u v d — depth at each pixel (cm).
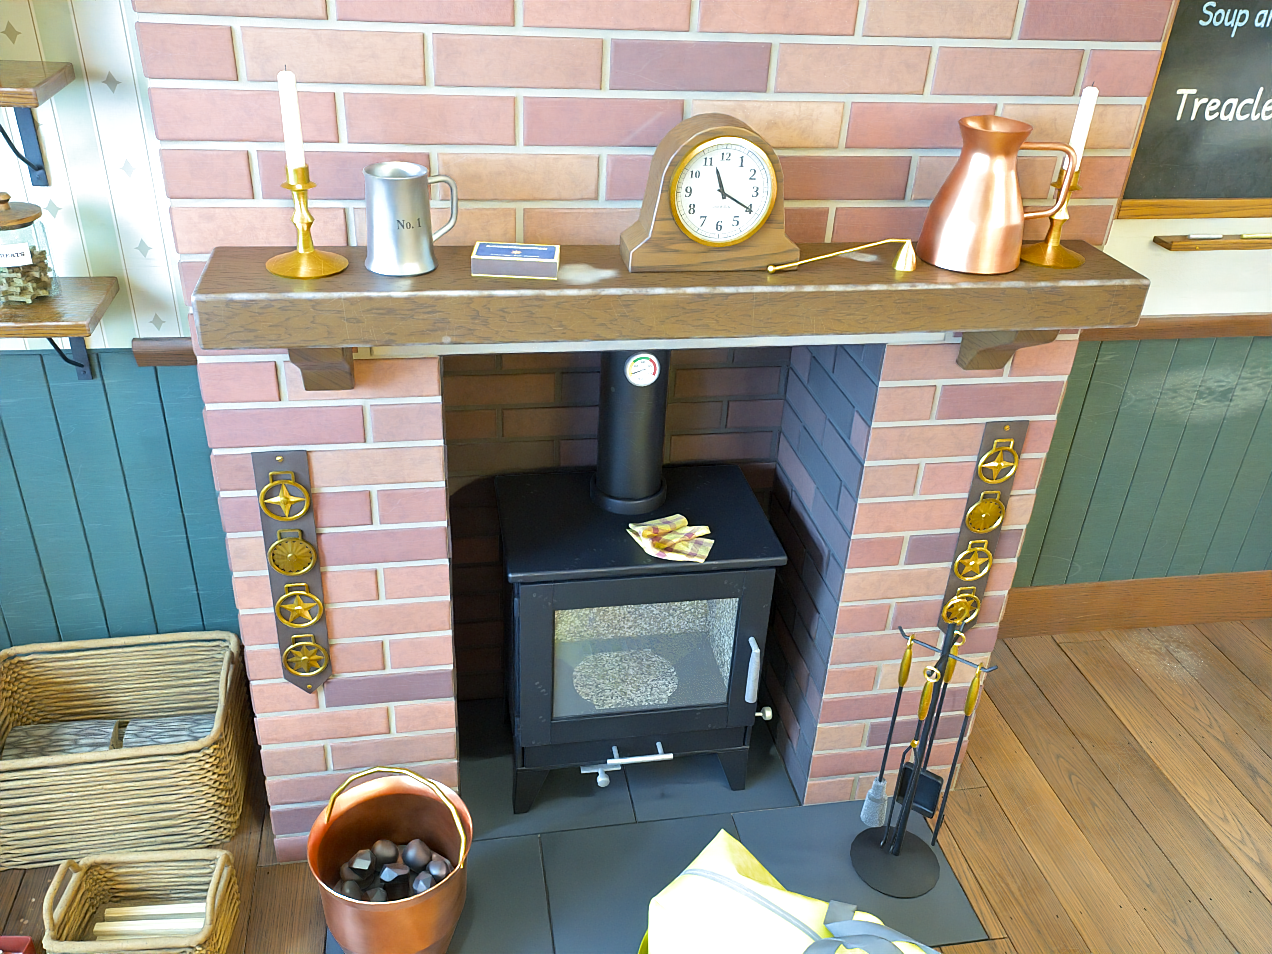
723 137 138.3
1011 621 277.6
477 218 151.5
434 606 183.7
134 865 193.6
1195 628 288.7
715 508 209.5
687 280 144.7
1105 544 272.5
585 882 207.3
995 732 249.6
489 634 241.4
